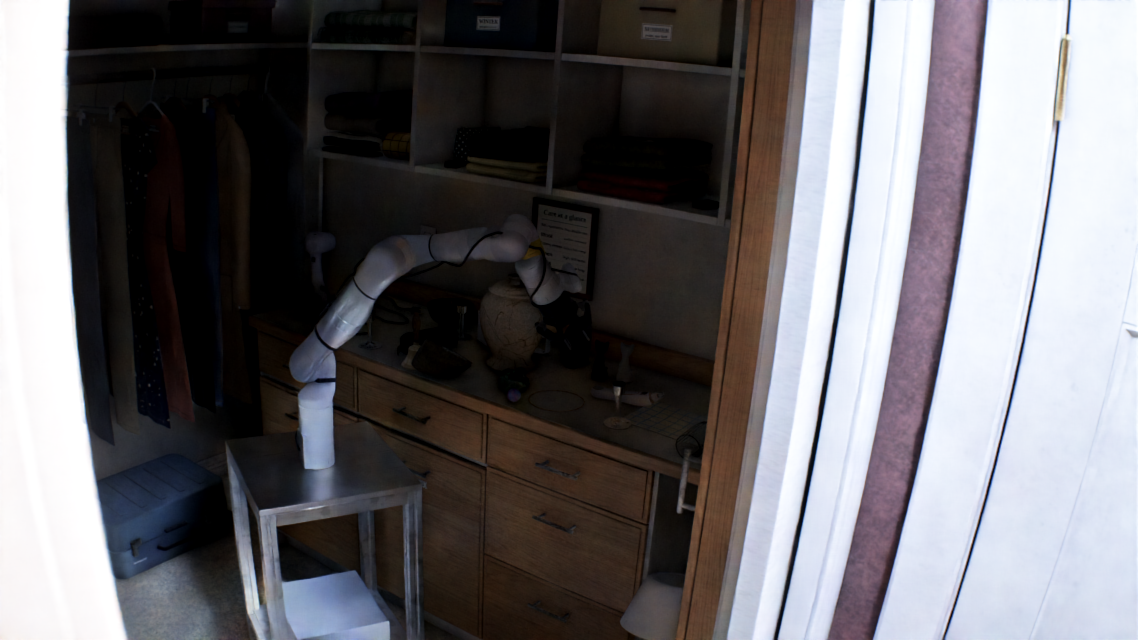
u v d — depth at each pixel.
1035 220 0.925
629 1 2.201
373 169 3.212
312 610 2.442
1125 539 0.908
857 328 0.998
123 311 2.629
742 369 1.246
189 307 2.919
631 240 2.685
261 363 2.943
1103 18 0.833
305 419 2.273
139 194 2.621
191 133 2.726
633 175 2.332
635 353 2.722
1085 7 0.844
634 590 2.267
